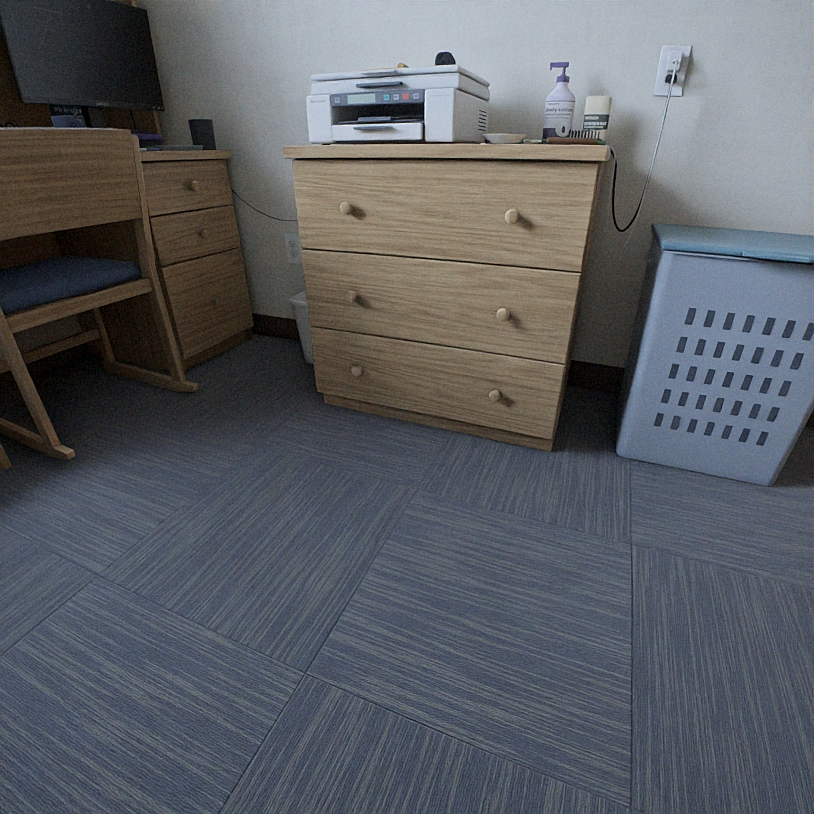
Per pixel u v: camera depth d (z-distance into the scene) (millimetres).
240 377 1683
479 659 745
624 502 1084
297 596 853
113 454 1250
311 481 1154
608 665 733
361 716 666
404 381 1301
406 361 1268
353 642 772
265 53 1492
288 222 1758
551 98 1179
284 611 824
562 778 593
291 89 1517
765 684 696
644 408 1154
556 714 667
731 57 1070
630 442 1212
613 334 1491
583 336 1532
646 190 1273
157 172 1410
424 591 865
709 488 1127
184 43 1578
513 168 947
